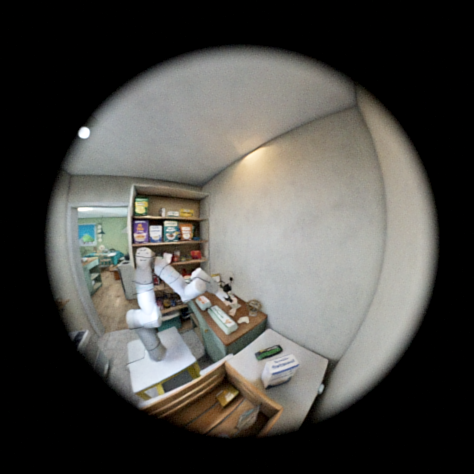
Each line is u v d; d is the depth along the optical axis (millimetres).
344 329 393
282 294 734
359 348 235
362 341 242
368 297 329
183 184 1553
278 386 292
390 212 235
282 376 277
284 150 636
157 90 211
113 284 2079
